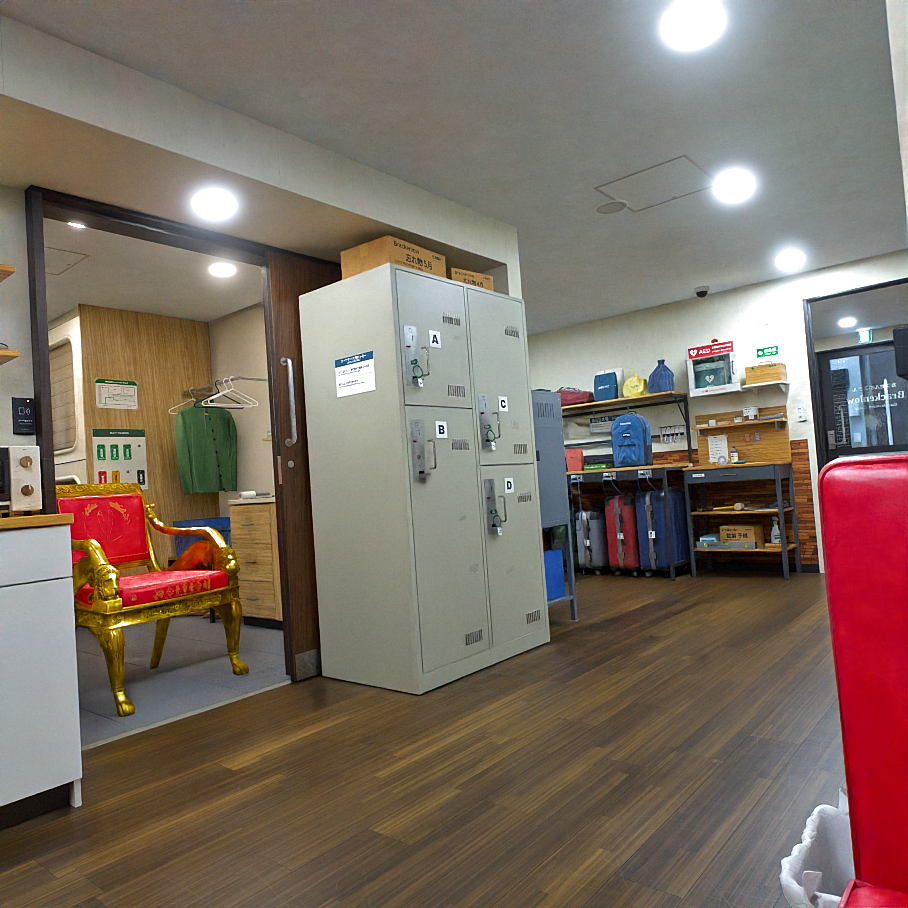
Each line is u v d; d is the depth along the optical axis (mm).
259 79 2310
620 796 1828
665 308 5878
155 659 3601
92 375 4930
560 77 2423
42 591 1960
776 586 4706
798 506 5223
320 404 3200
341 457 3110
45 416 2422
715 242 4345
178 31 2047
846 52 2395
